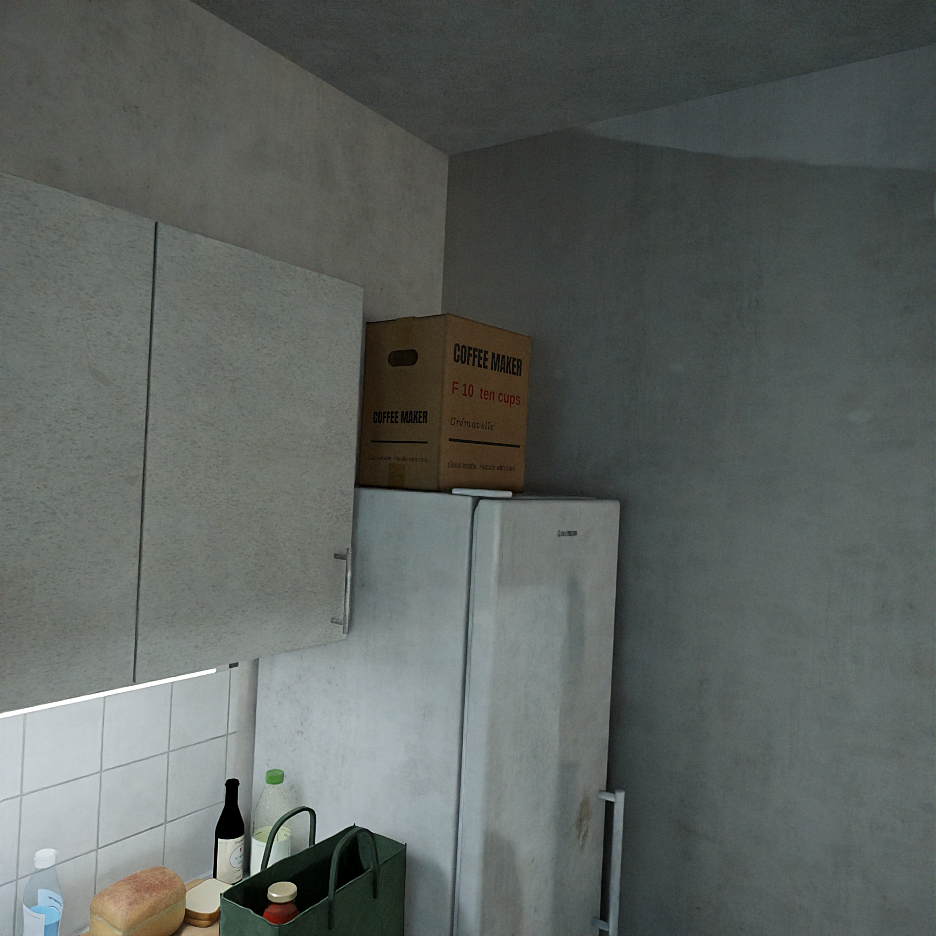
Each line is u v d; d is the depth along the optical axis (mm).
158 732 1643
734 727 1861
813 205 1794
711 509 1907
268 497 1439
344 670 1670
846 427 1743
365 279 2111
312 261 1953
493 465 1789
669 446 1970
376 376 1769
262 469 1425
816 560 1770
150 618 1253
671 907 1935
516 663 1538
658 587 1976
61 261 1115
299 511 1502
